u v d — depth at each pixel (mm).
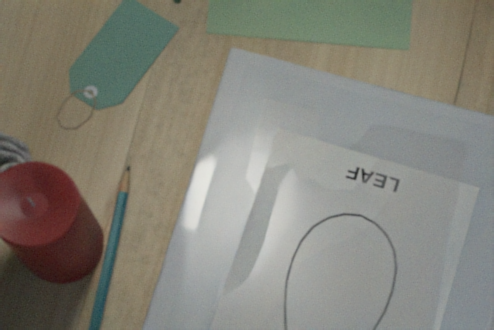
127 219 717
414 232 716
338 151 727
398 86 752
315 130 730
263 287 700
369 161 726
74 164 724
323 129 730
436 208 721
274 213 713
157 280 700
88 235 667
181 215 710
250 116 730
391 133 733
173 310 694
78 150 727
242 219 711
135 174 725
